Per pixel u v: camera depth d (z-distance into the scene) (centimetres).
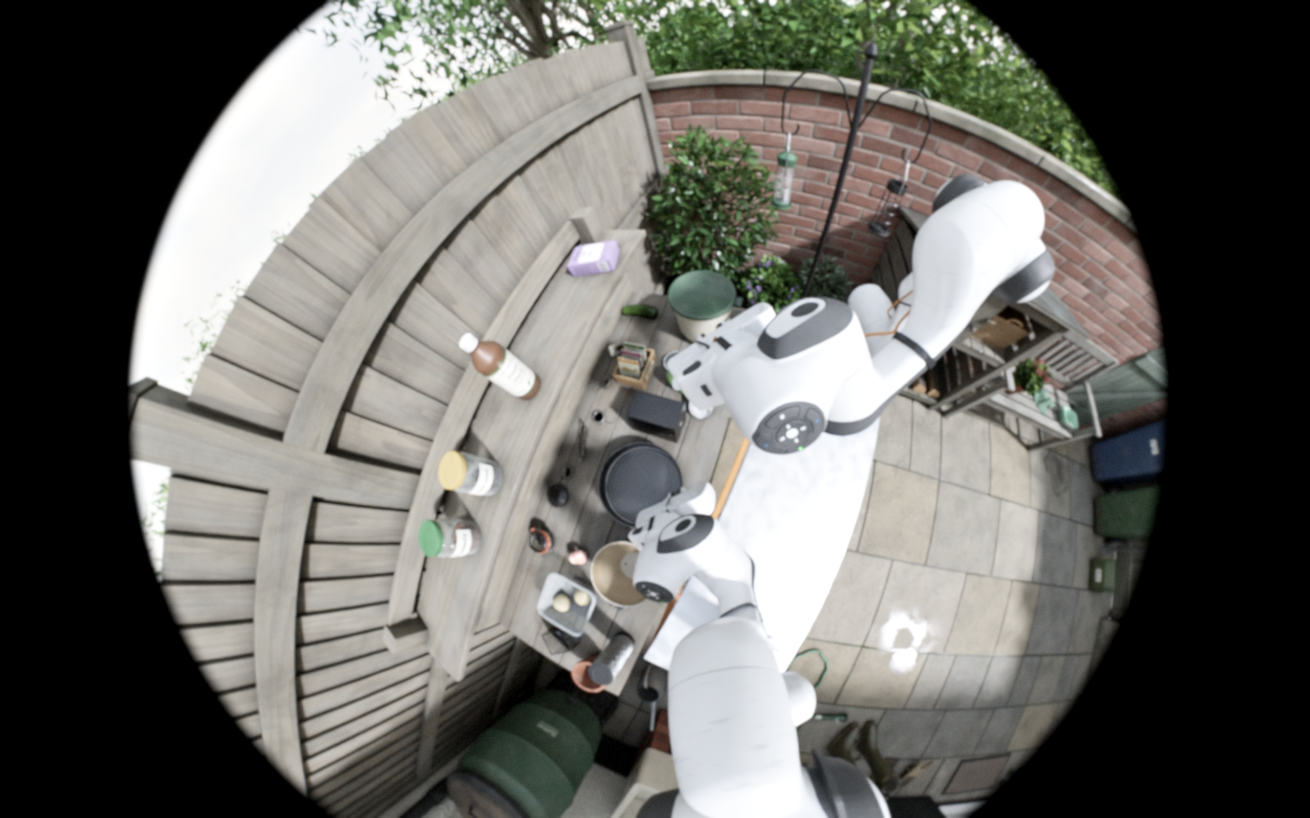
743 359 27.4
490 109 33.9
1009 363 65.8
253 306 13.6
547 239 69.9
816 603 57.8
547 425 81.4
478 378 58.4
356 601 33.5
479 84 27.9
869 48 19.0
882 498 127.4
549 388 60.3
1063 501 68.0
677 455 81.7
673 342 94.8
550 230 69.0
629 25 43.0
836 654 100.4
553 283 73.7
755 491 73.9
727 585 37.5
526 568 77.5
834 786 5.7
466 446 60.4
